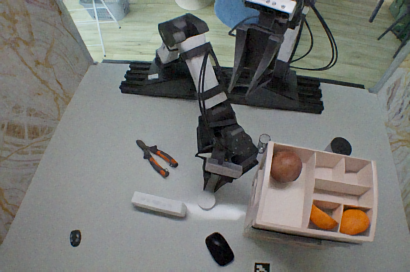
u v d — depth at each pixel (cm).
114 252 65.5
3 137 64.6
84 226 69.5
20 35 65.9
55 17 79.5
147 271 62.8
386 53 222.6
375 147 81.8
